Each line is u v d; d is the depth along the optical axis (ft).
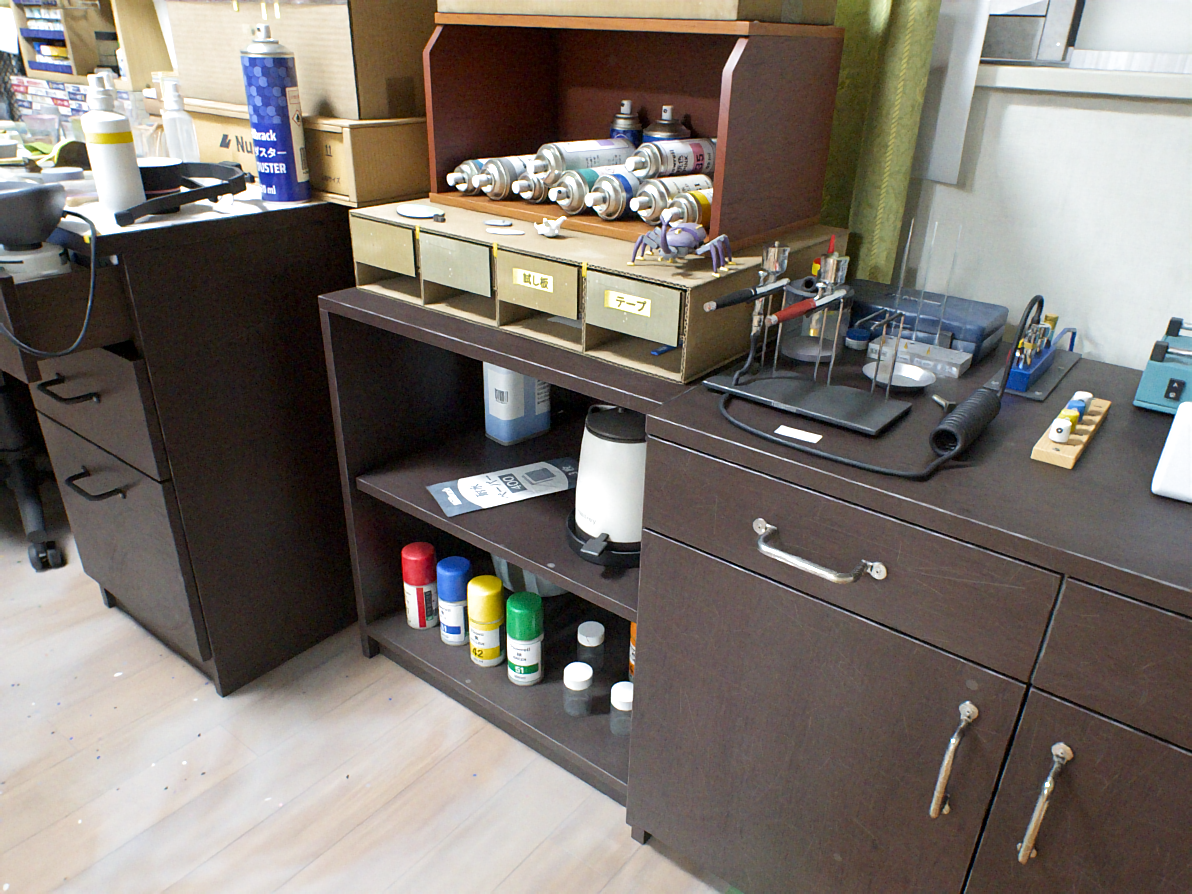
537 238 3.325
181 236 3.449
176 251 3.464
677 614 2.930
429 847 3.572
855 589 2.459
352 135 3.686
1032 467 2.453
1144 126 3.339
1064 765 2.255
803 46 3.173
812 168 3.531
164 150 4.451
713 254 2.870
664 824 3.377
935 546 2.262
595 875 3.480
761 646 2.750
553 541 3.686
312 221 3.896
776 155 3.257
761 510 2.564
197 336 3.640
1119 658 2.071
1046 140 3.554
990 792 2.421
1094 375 3.153
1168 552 2.064
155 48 5.325
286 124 3.692
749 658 2.800
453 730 4.167
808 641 2.628
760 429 2.628
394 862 3.503
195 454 3.795
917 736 2.505
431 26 3.924
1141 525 2.176
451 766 3.965
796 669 2.695
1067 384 3.061
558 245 3.231
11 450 5.564
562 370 3.024
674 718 3.124
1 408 5.436
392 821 3.682
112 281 3.368
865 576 2.424
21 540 5.529
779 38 3.023
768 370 3.012
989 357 3.295
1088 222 3.565
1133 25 3.492
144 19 5.229
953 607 2.291
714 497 2.656
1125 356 3.653
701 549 2.786
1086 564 2.041
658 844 3.622
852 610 2.491
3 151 4.318
